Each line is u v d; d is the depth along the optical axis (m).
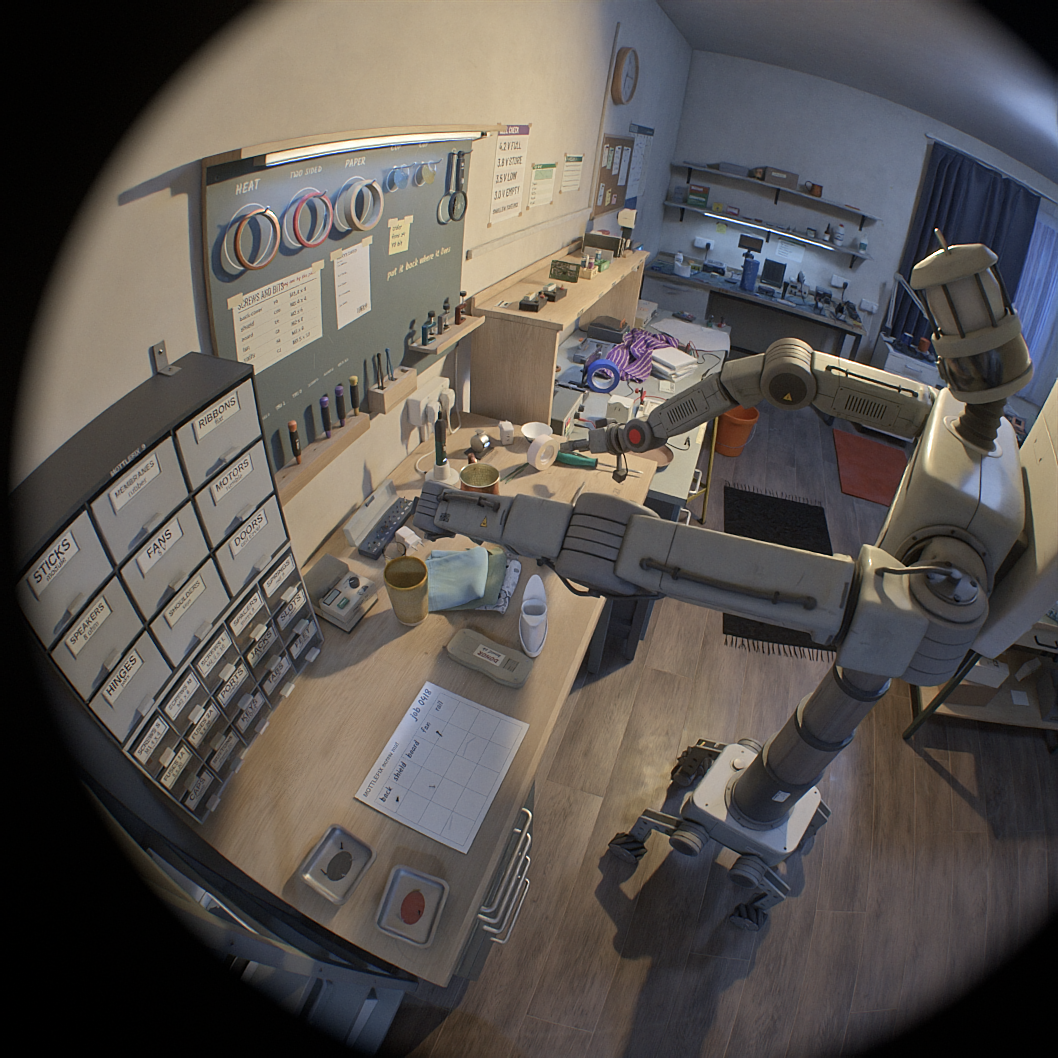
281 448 0.845
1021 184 2.785
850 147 3.227
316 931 1.003
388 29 0.659
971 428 0.614
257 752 0.672
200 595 0.544
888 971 1.056
